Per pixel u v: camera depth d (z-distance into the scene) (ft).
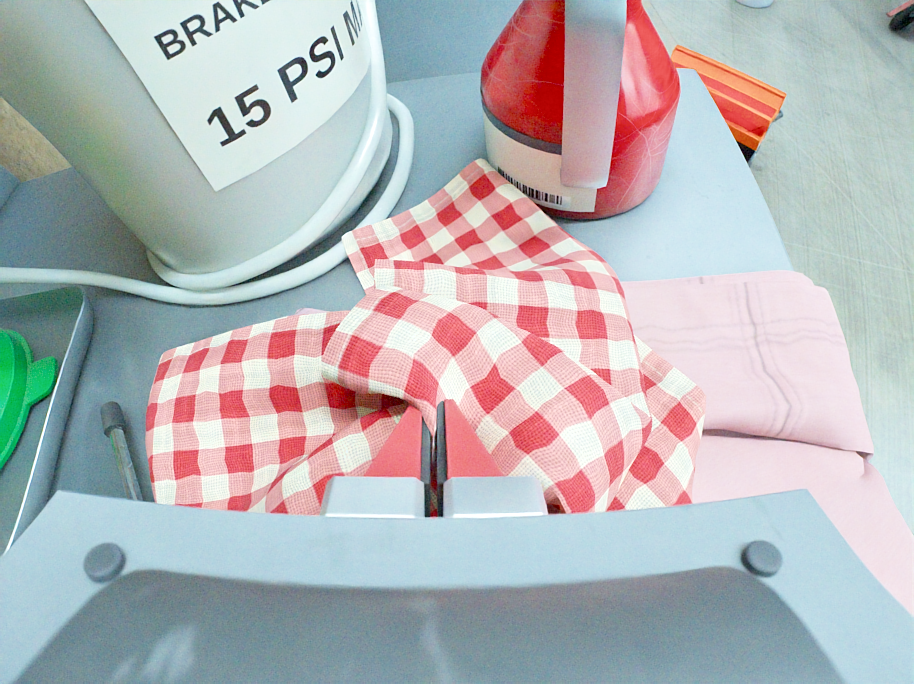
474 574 0.188
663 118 0.541
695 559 0.190
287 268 0.718
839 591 0.165
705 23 5.910
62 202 0.948
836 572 0.173
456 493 0.265
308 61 0.489
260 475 0.503
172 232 0.599
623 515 0.216
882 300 3.592
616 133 0.535
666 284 0.568
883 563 0.406
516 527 0.210
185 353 0.549
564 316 0.490
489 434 0.408
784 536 0.196
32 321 0.759
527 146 0.591
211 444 0.499
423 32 1.182
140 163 0.752
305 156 0.573
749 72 5.257
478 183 0.674
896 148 4.400
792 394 0.469
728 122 4.371
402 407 0.452
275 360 0.501
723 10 6.084
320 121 0.556
